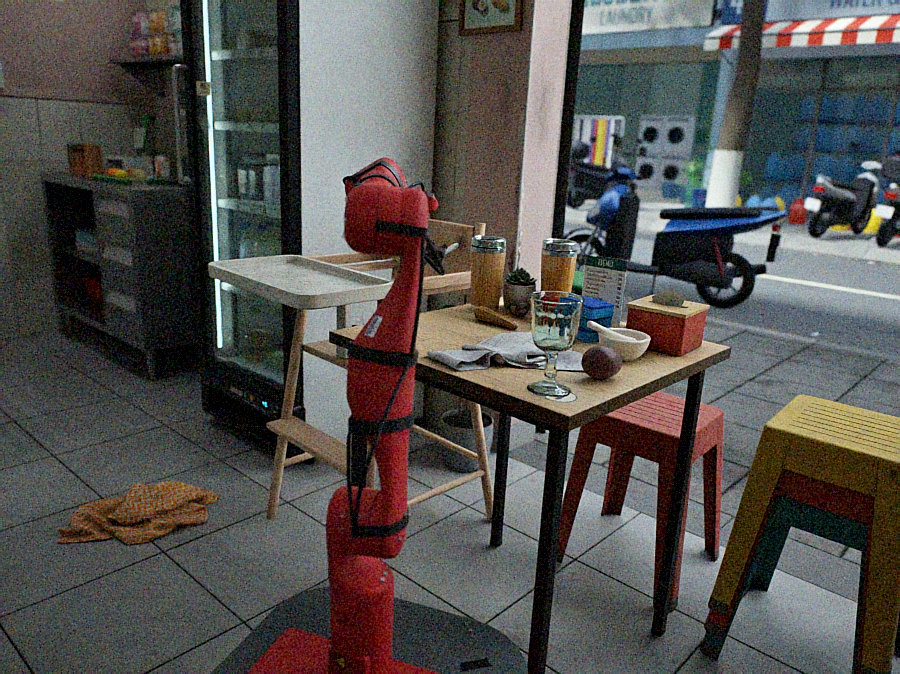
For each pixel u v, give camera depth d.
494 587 1.839
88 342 3.679
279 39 2.031
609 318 1.501
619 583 1.881
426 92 2.446
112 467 2.372
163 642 1.587
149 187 3.012
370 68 2.247
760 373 3.725
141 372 3.280
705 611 1.785
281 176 2.138
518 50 2.266
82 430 2.642
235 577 1.828
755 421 3.058
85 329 3.903
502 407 1.221
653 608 1.786
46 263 3.731
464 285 1.887
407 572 1.884
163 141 3.950
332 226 2.275
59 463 2.382
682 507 1.598
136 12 3.590
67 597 1.720
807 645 1.680
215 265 1.759
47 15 3.486
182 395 3.028
